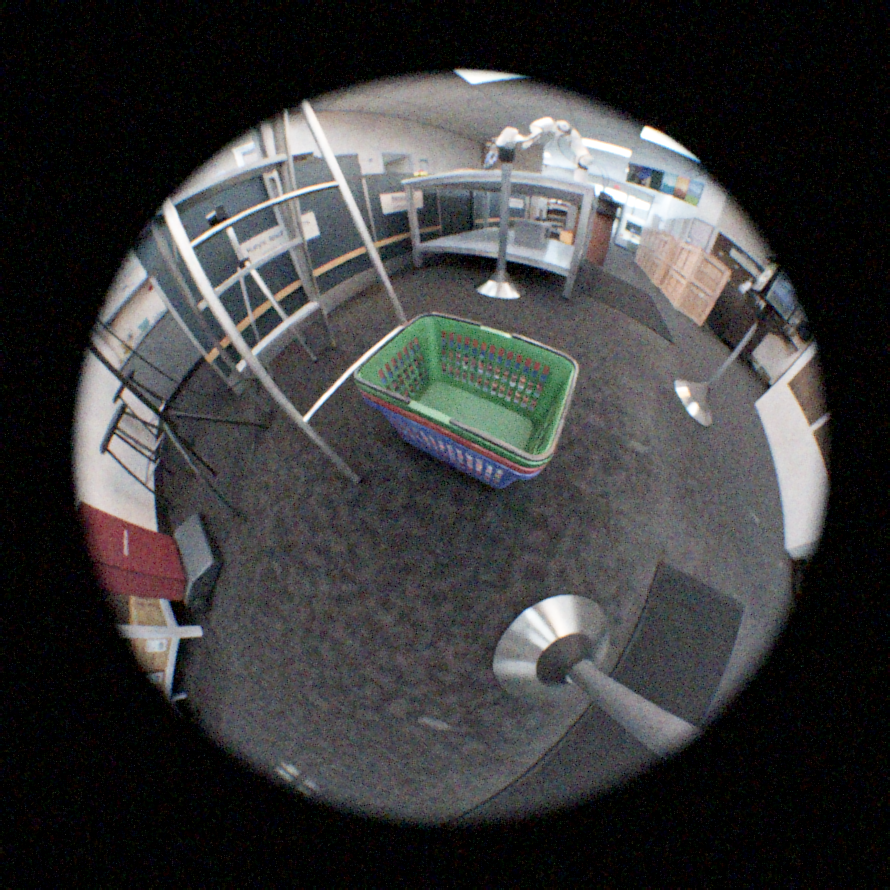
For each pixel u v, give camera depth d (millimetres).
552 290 1216
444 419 372
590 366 821
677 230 1363
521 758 173
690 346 1024
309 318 1096
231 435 766
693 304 1204
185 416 366
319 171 388
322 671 349
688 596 342
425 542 544
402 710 303
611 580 446
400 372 561
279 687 281
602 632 351
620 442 643
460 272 1377
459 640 418
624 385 769
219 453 721
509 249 1112
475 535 547
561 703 279
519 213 2340
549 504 570
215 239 275
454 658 392
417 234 1198
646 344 946
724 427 640
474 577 496
